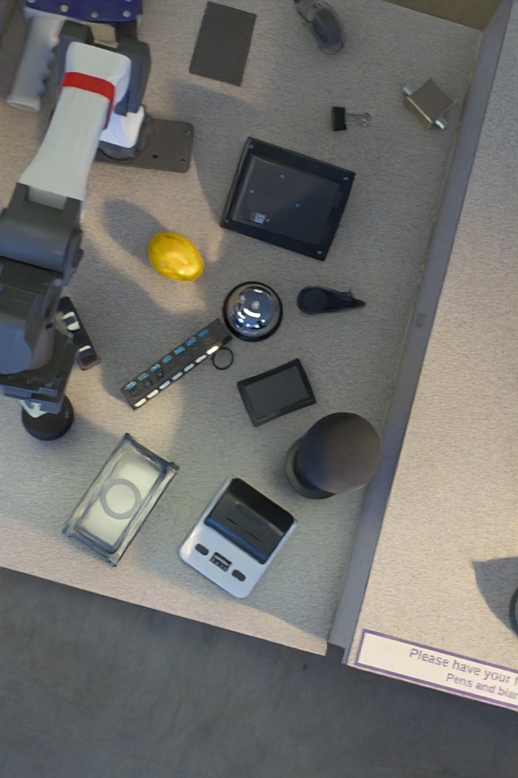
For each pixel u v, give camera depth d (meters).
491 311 1.649
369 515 1.706
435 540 1.602
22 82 1.779
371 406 1.801
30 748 2.581
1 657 2.599
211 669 2.635
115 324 1.783
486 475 1.619
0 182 1.795
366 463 1.527
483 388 1.634
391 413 1.760
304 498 1.775
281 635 1.747
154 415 1.771
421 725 2.659
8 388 1.361
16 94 1.777
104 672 2.615
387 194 1.845
